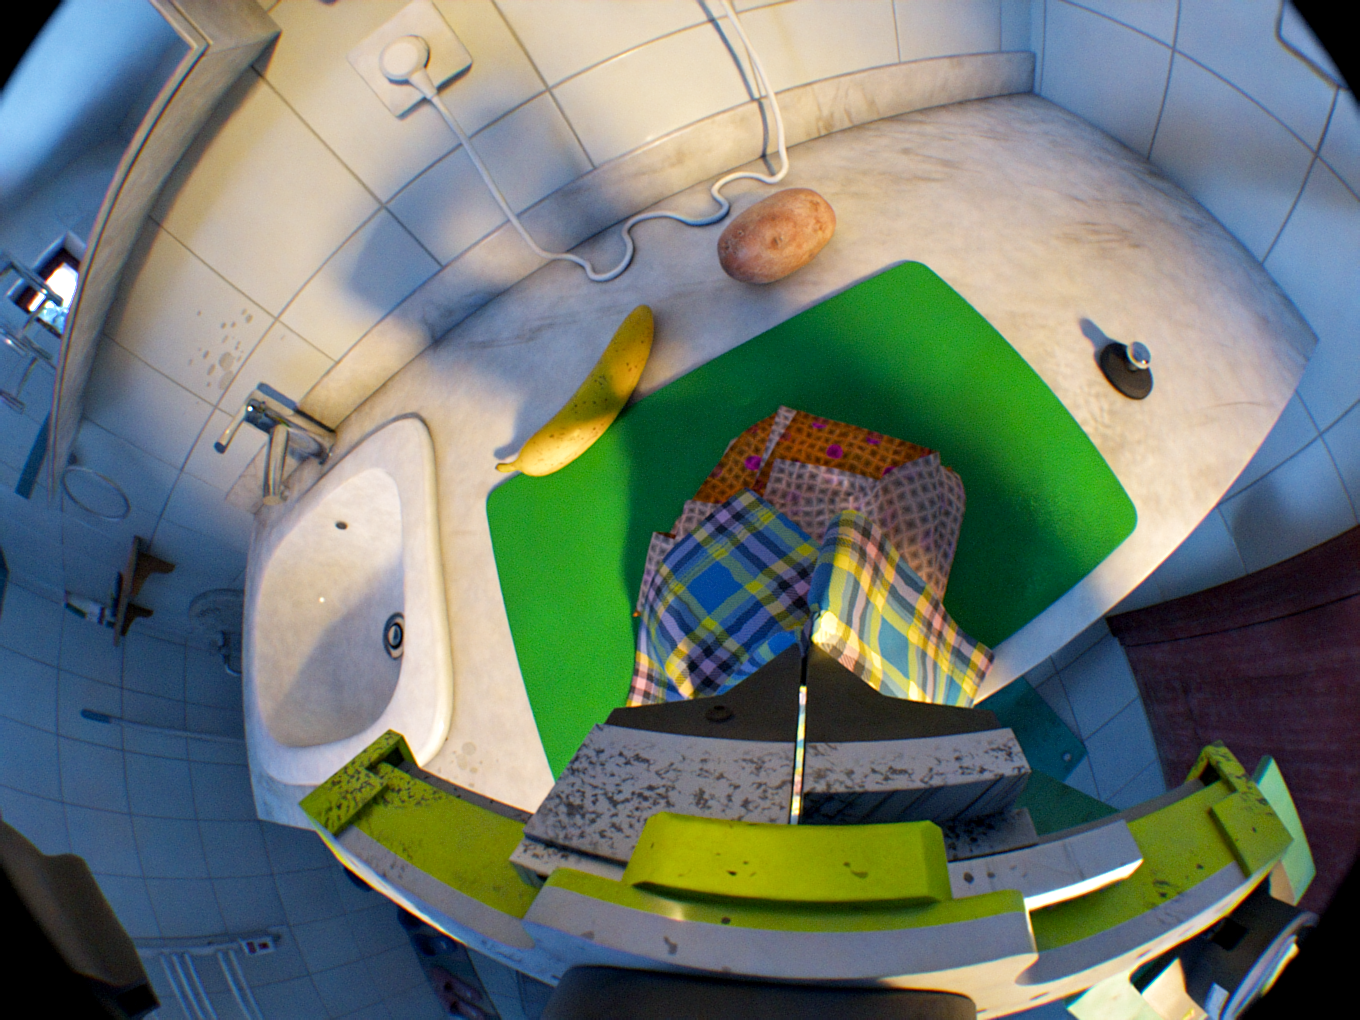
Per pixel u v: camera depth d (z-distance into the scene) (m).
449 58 0.216
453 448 0.381
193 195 0.188
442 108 0.241
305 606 0.504
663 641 0.206
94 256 0.096
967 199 0.294
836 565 0.143
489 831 0.057
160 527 0.465
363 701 0.463
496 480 0.344
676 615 0.207
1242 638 0.270
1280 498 0.190
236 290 0.298
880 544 0.163
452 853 0.051
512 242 0.411
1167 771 0.438
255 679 0.380
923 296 0.269
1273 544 0.207
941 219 0.295
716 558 0.214
